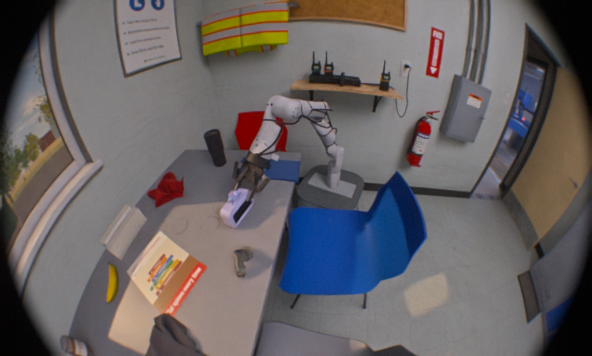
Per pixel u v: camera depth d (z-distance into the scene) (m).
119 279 0.366
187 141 1.085
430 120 1.145
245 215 0.600
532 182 0.864
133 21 0.383
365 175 1.623
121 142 0.573
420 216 0.506
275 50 1.035
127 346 0.206
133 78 0.547
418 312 0.820
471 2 0.388
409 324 0.773
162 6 0.493
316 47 0.988
